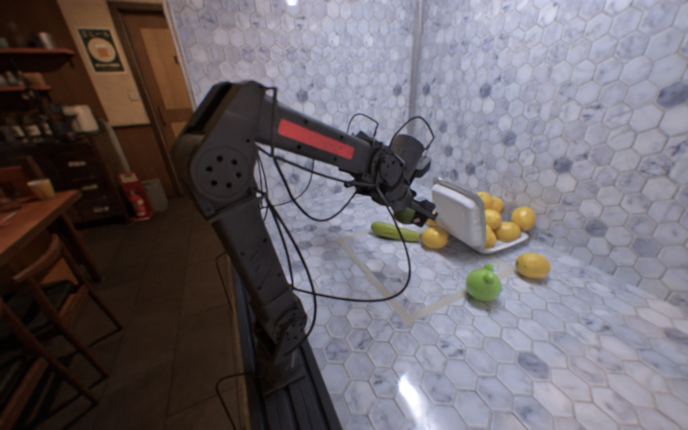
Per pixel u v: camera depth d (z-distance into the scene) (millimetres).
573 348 507
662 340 515
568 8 641
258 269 324
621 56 578
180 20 768
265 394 411
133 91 2913
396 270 730
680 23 498
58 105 2697
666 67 525
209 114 293
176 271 2090
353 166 381
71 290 1330
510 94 811
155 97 3077
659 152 559
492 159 916
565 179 728
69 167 2488
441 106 1069
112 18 2627
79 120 2620
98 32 2623
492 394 439
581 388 443
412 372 477
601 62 609
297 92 986
